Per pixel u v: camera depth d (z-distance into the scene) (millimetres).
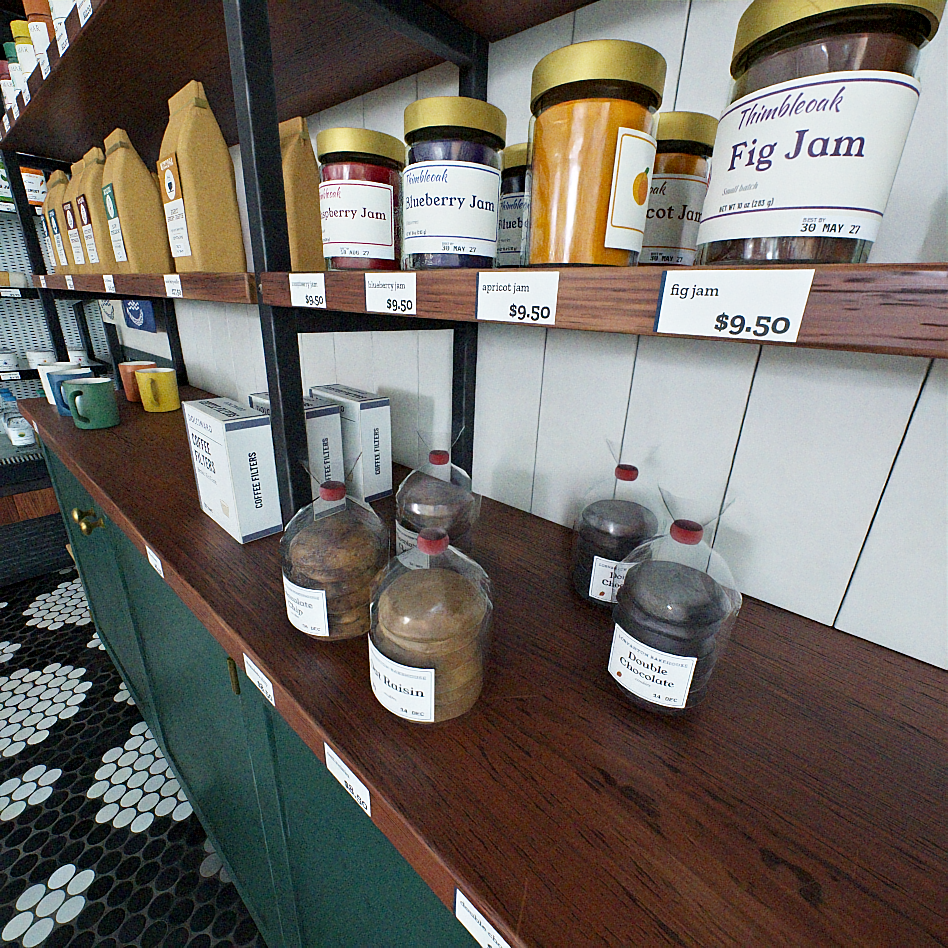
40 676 1392
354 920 452
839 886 242
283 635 404
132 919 866
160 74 638
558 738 319
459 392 654
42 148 1013
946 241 336
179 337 1387
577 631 424
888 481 390
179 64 607
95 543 1029
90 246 830
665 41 418
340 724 322
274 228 403
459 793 280
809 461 422
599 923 224
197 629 593
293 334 440
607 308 207
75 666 1434
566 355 558
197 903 893
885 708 354
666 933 221
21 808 1041
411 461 802
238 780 645
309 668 369
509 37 512
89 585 1317
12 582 1762
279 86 659
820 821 273
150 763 1151
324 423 583
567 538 592
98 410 948
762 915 229
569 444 585
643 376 503
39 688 1351
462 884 238
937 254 340
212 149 536
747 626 440
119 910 878
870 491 398
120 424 999
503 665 381
